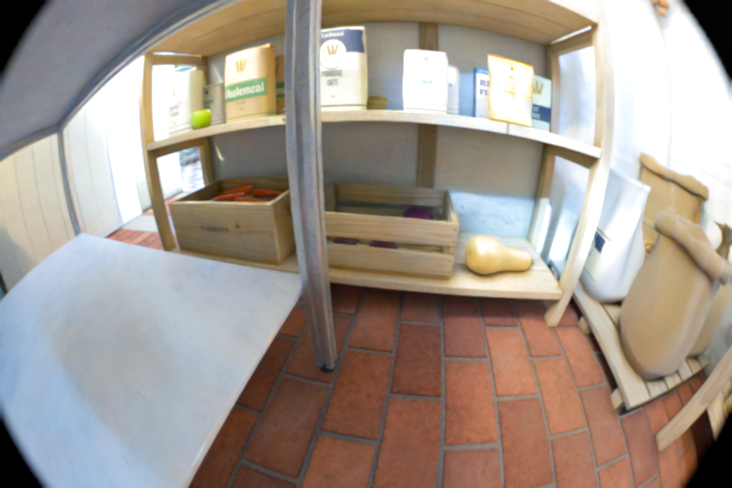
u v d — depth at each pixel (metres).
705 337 0.188
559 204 0.768
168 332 0.309
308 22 0.243
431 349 0.591
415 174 0.839
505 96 0.448
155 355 0.265
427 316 0.696
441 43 0.623
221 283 0.431
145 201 1.566
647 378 0.294
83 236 0.635
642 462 0.142
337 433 0.404
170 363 0.260
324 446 0.375
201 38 0.521
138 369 0.236
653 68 0.350
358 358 0.572
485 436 0.371
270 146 0.880
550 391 0.427
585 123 0.611
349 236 0.630
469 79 0.661
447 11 0.479
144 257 0.504
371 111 0.468
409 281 0.634
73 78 0.220
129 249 0.540
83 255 0.499
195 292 0.402
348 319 0.691
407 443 0.381
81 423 0.118
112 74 0.320
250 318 0.357
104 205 1.109
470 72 0.649
